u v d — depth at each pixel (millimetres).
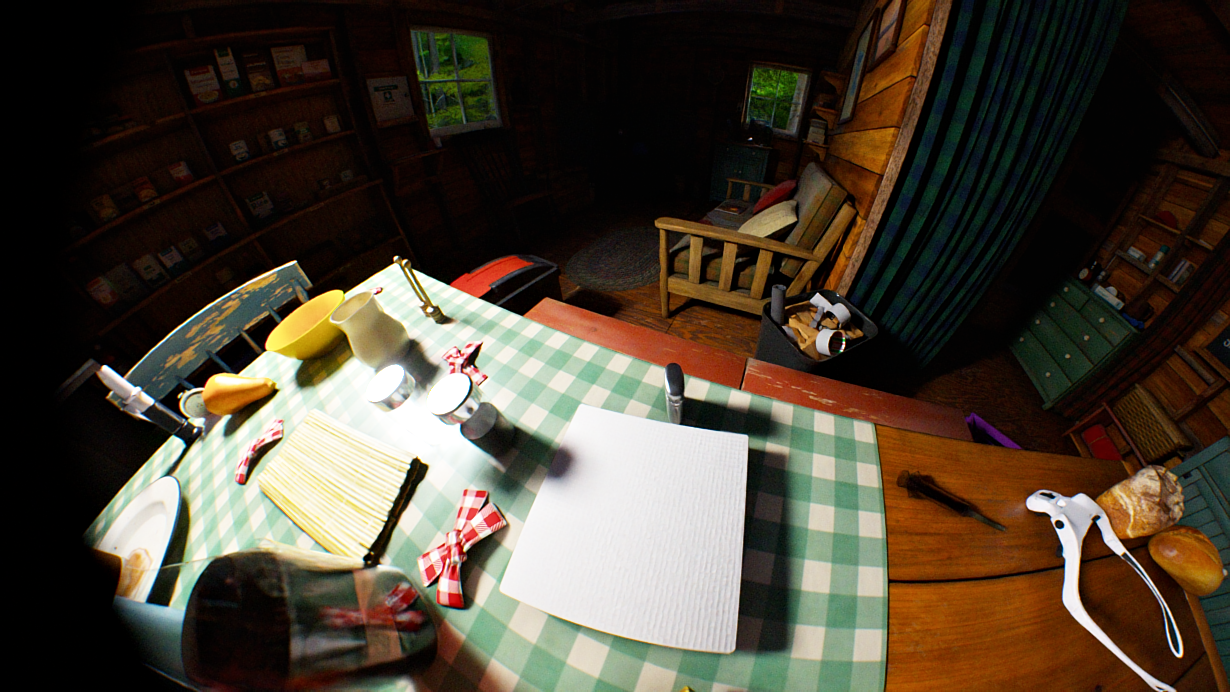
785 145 3157
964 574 132
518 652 78
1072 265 1335
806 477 213
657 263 1938
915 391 1237
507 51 1435
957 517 175
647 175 2763
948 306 912
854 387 674
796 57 2395
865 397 649
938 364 1429
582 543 132
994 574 125
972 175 584
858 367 1342
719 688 84
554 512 143
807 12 1348
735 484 182
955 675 69
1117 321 715
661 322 1440
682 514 160
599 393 256
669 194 3571
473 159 1479
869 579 142
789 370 700
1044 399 1162
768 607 129
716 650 93
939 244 754
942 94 498
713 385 285
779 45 2233
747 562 155
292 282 181
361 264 948
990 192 596
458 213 1710
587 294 1553
